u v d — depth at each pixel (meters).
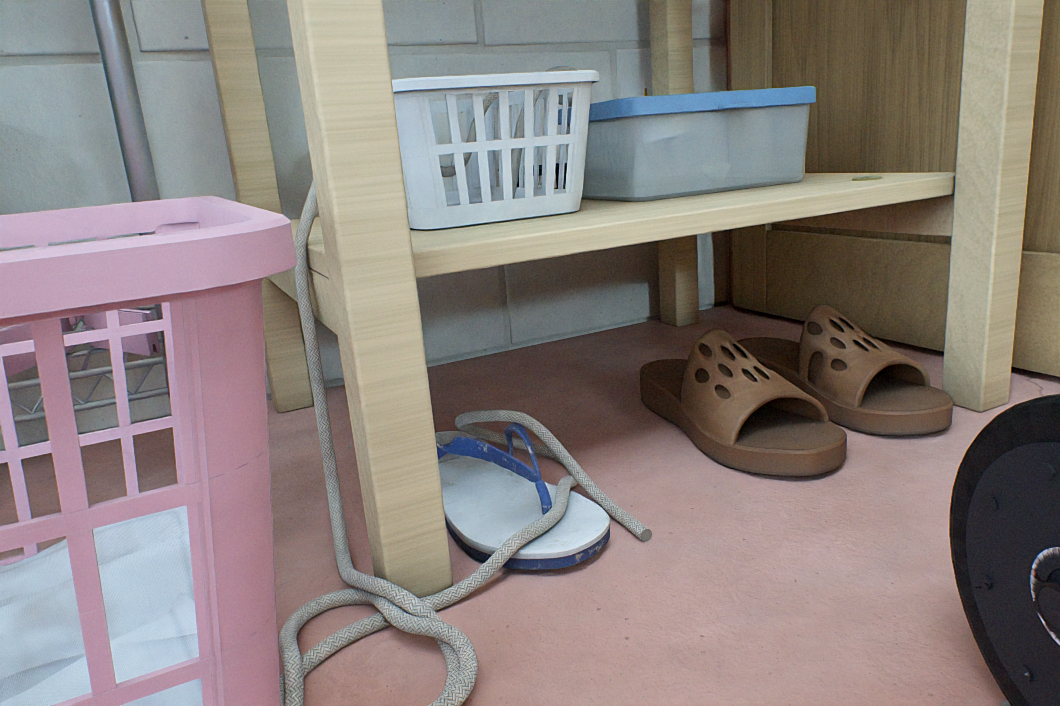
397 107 0.544
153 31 0.800
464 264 0.488
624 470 0.645
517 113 1.001
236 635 0.267
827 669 0.392
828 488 0.584
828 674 0.388
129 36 0.794
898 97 0.864
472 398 0.865
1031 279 0.760
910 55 0.842
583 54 1.027
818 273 1.006
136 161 0.546
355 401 0.444
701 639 0.423
